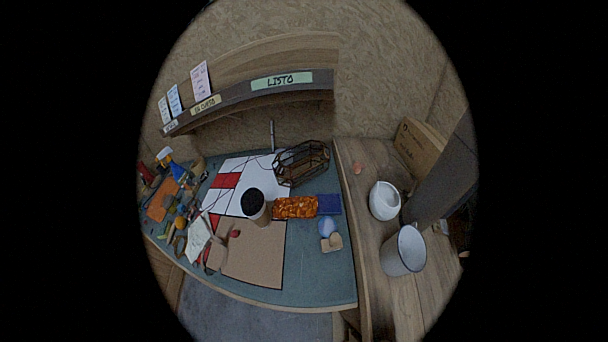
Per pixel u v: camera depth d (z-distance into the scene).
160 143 0.430
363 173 0.367
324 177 0.418
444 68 0.204
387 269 0.172
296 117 0.461
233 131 0.482
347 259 0.247
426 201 0.161
